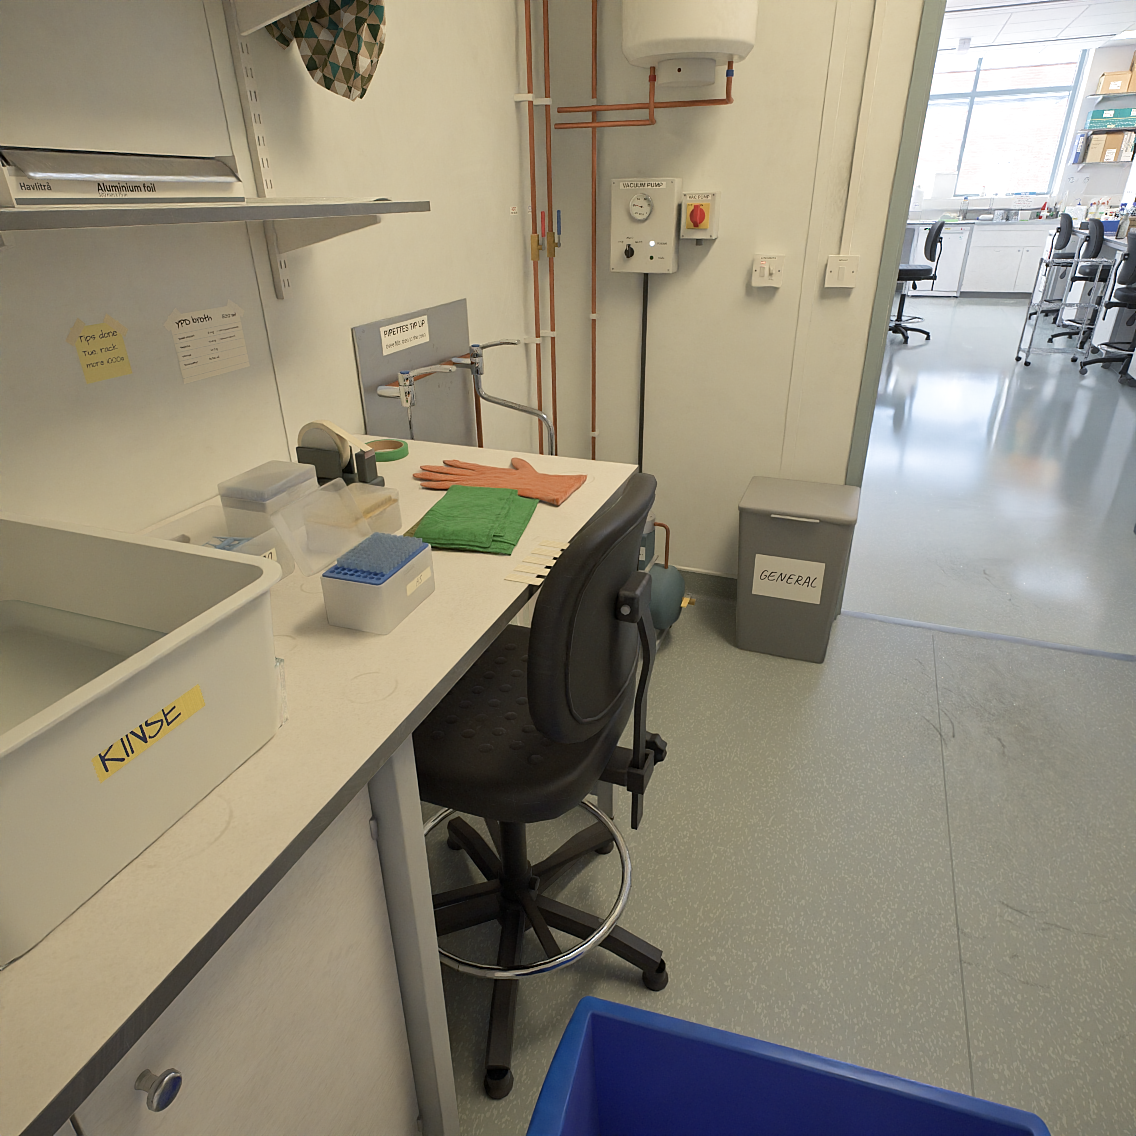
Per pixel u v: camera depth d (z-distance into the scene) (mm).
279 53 1341
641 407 2617
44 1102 456
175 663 605
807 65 2078
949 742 2106
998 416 5020
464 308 2032
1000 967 1509
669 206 2267
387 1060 986
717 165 2250
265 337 1399
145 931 556
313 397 1543
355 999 887
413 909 920
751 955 1531
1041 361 6509
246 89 1263
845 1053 1362
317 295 1511
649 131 2278
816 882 1688
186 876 599
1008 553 3172
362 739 743
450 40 1816
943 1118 981
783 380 2433
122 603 792
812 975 1493
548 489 1314
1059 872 1713
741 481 2619
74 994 515
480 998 1456
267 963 725
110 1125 581
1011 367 6324
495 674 1380
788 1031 1396
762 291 2347
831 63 2055
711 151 2241
